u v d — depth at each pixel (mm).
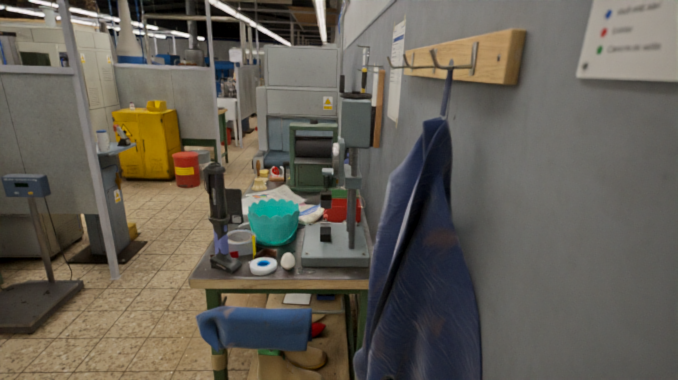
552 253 363
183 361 1989
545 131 378
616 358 282
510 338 441
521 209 421
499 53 444
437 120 537
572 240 334
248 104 7638
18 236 2808
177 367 1949
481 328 522
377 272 639
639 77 262
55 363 1950
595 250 306
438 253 550
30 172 2445
